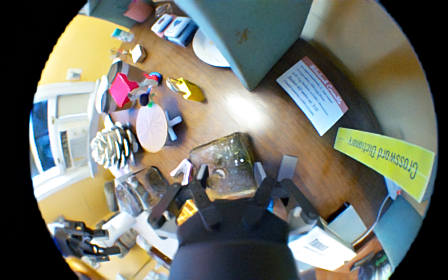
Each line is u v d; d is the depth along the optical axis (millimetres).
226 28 50
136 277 703
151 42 238
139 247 1242
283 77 193
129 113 302
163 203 92
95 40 187
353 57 120
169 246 428
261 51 109
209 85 229
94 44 201
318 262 180
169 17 163
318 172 211
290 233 73
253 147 233
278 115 211
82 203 588
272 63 175
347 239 187
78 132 383
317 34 145
